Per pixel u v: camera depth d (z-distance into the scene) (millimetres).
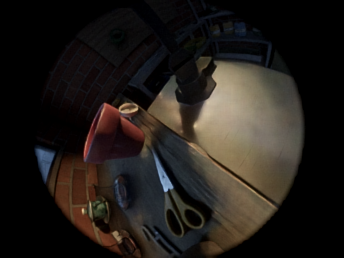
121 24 342
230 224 65
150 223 125
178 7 433
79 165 339
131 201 174
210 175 111
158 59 495
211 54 1148
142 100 873
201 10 542
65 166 261
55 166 204
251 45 651
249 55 691
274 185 107
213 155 234
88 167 378
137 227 134
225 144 225
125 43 460
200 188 111
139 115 285
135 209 158
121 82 643
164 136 188
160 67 791
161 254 78
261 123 178
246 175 164
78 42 255
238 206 72
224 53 945
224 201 85
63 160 272
